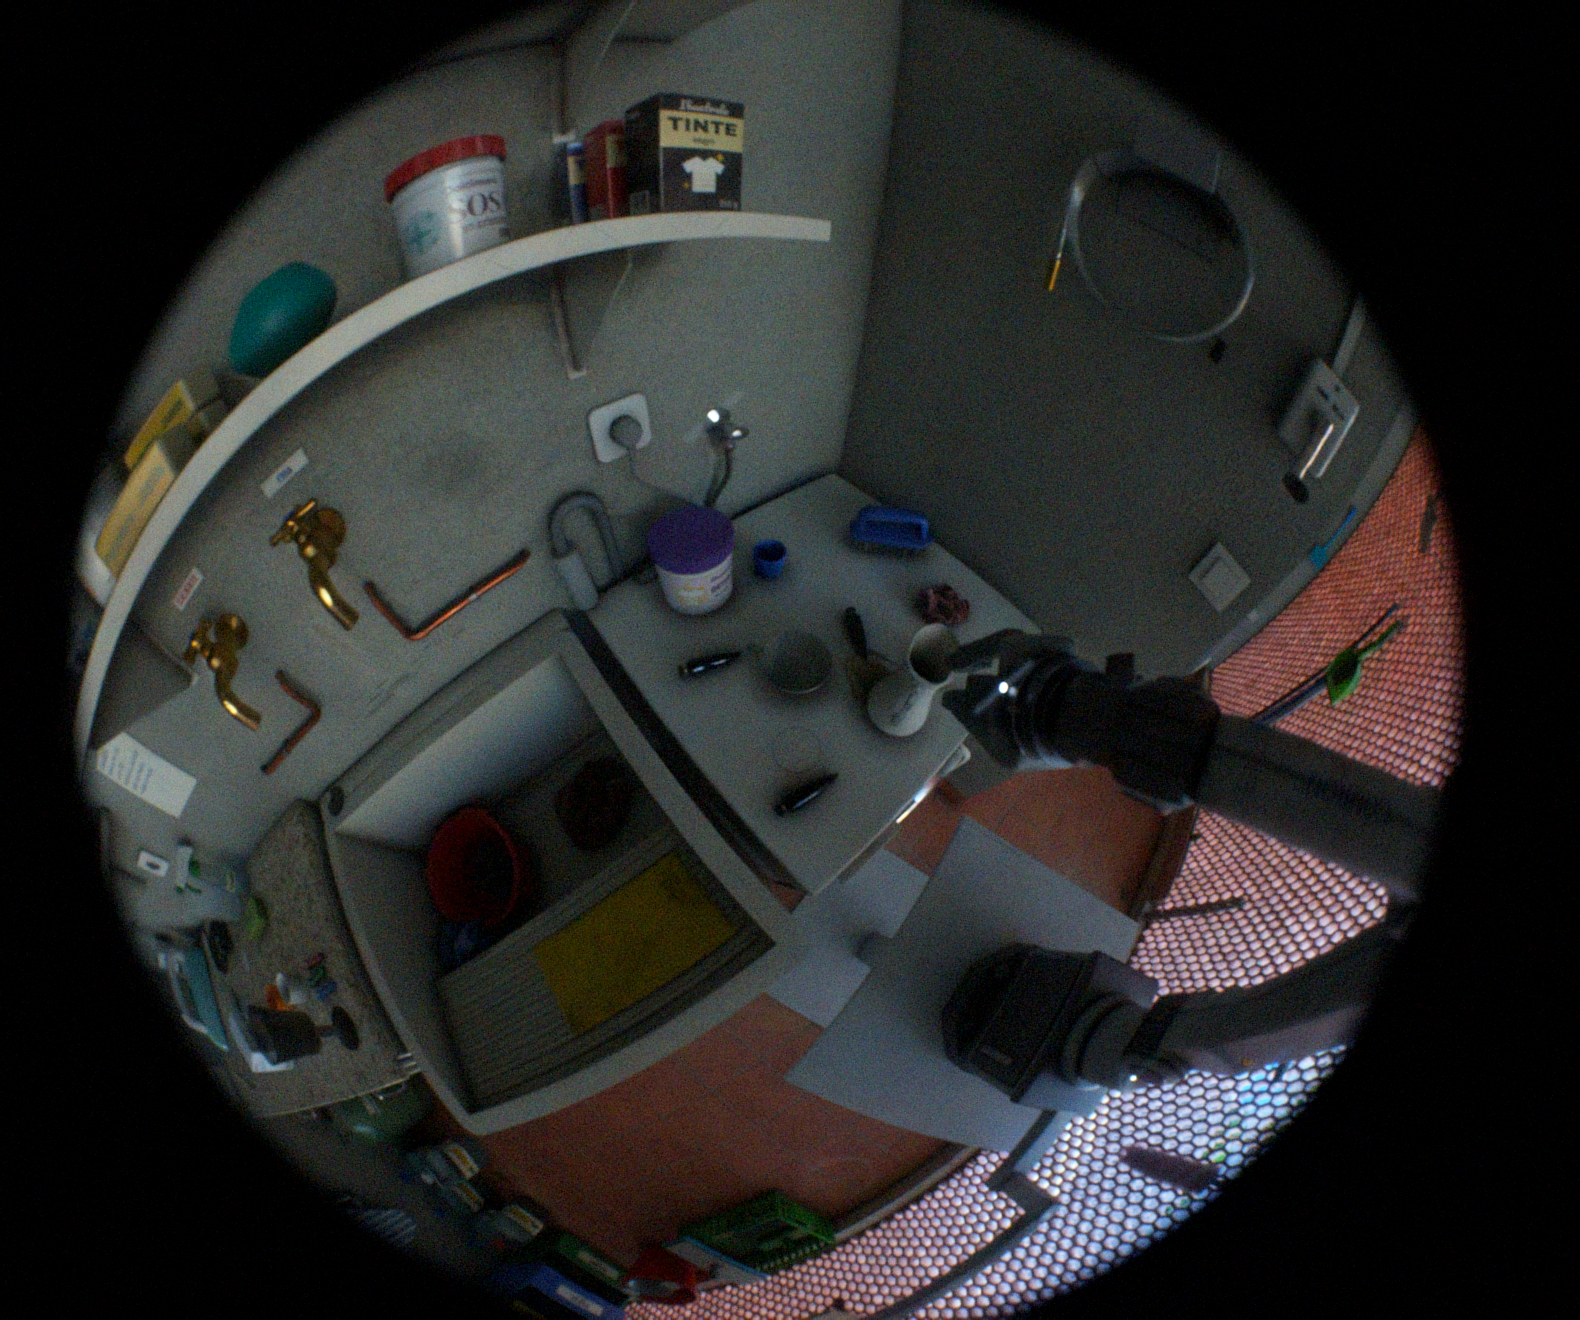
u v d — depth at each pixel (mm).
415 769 457
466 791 583
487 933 466
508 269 106
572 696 647
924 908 489
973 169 209
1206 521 307
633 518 590
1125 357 281
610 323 335
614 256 180
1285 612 890
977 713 223
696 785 885
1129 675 198
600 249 127
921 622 616
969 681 236
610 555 583
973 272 357
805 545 693
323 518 228
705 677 552
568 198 153
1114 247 176
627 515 577
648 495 578
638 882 471
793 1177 537
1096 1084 146
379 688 413
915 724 475
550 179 148
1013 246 281
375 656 383
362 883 356
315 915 248
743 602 621
